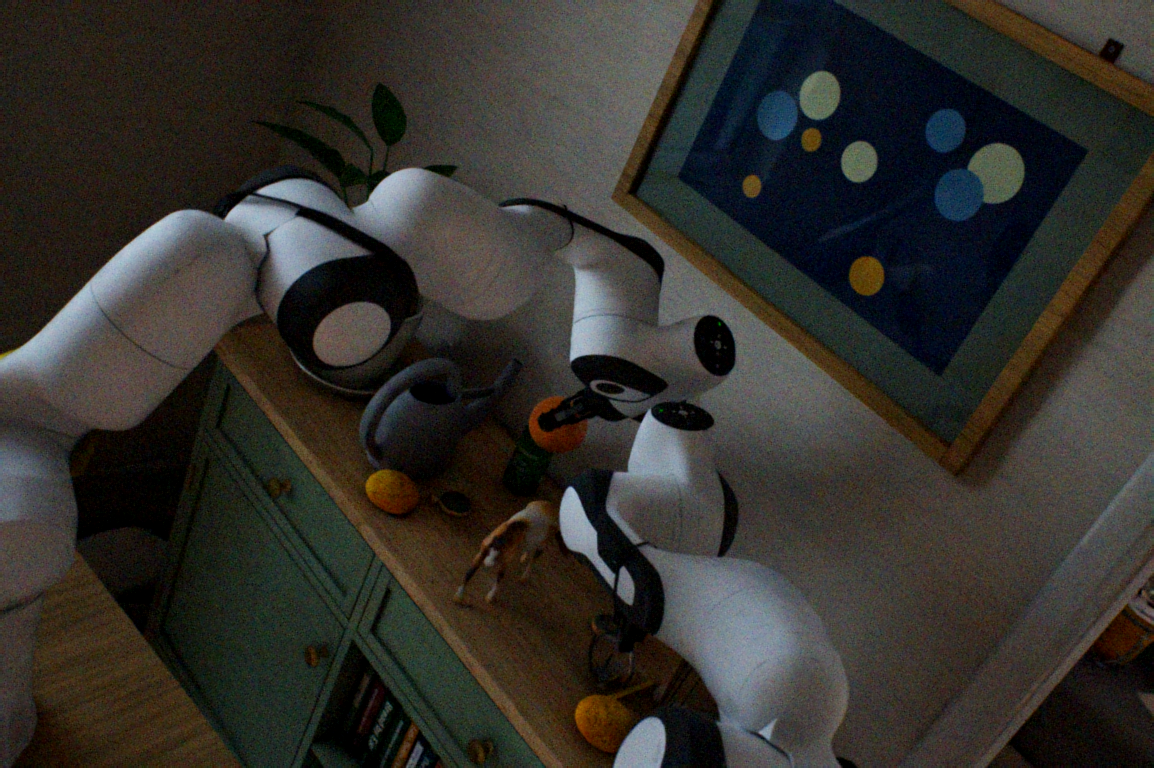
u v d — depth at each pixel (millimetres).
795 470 1502
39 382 932
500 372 1876
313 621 1716
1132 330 1193
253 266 956
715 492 1181
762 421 1529
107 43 1879
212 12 1966
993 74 1247
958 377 1316
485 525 1642
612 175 1658
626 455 1706
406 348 1948
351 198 2099
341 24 2057
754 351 1524
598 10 1639
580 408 1447
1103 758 2480
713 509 1168
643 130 1576
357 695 1716
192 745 1240
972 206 1280
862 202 1373
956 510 1353
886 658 1442
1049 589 1271
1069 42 1179
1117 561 1218
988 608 1340
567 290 1749
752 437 1543
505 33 1774
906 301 1349
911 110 1316
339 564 1649
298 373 1771
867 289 1382
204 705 1979
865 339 1393
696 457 1196
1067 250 1215
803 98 1411
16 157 1899
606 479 1165
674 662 1557
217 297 929
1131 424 1205
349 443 1677
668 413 1225
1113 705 2506
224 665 1926
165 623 2061
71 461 2387
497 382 1731
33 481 935
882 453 1411
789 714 854
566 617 1548
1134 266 1184
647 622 1002
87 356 921
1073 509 1258
